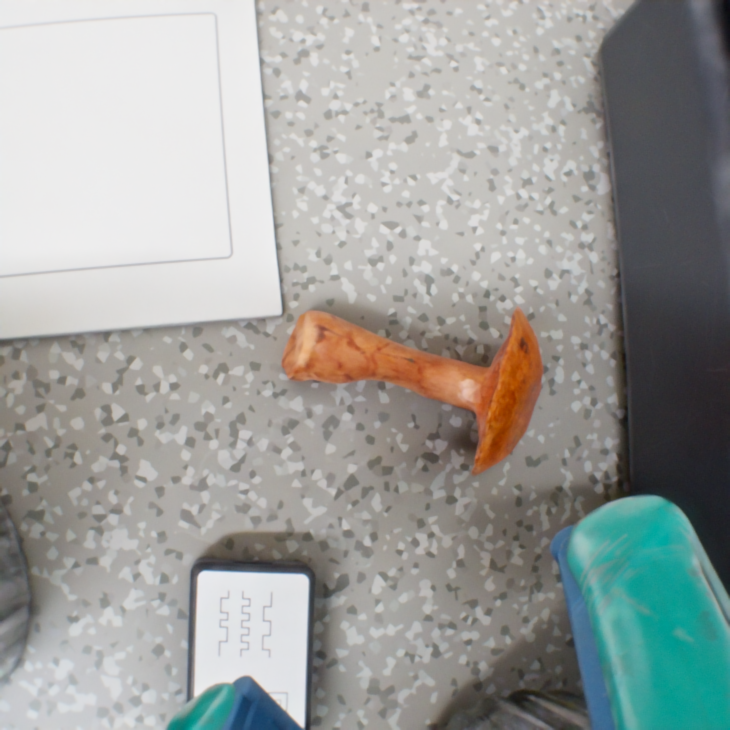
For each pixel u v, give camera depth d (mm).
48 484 154
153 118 171
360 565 165
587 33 206
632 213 176
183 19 177
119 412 160
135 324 162
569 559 65
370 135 185
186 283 166
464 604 169
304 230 177
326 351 154
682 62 153
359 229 180
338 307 175
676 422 155
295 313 173
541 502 177
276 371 169
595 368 186
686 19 151
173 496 160
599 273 191
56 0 171
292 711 143
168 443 161
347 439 170
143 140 169
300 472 166
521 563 173
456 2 198
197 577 144
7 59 166
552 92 199
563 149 196
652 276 167
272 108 181
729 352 138
